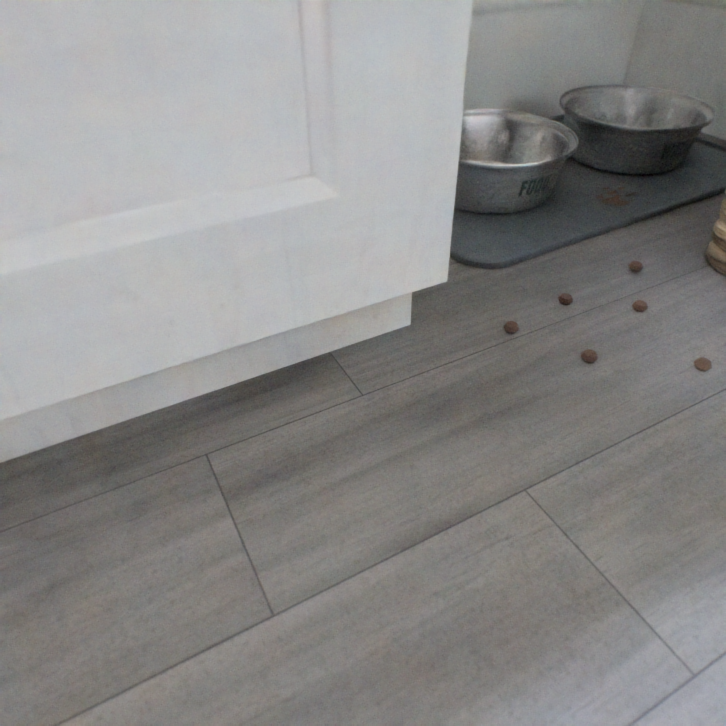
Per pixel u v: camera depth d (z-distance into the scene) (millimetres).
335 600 305
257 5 260
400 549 328
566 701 267
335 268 356
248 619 297
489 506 350
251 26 264
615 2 860
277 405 418
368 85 298
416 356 460
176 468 373
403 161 335
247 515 346
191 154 284
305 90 292
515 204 634
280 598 306
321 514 346
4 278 266
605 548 328
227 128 285
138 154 272
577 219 637
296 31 275
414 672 277
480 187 617
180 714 264
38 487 362
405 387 432
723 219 539
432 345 471
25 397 305
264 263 329
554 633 291
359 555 325
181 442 391
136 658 282
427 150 339
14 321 280
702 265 567
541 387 432
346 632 292
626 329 487
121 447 387
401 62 300
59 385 311
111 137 262
